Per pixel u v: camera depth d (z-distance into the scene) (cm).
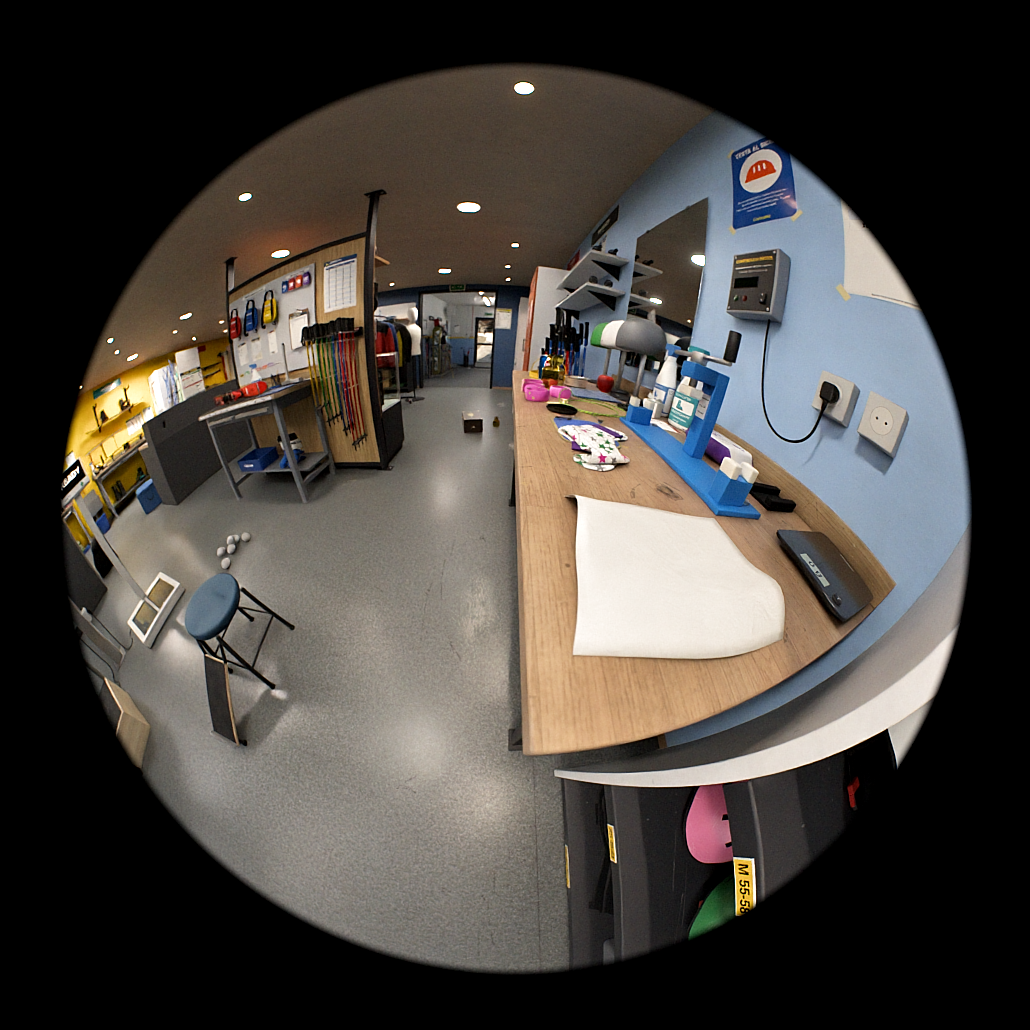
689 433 44.8
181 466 135.9
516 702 83.0
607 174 57.8
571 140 34.5
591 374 179.0
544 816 48.4
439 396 454.4
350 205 74.4
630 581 18.8
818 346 22.5
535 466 35.2
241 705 51.9
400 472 210.2
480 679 89.3
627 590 18.1
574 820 41.4
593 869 26.6
